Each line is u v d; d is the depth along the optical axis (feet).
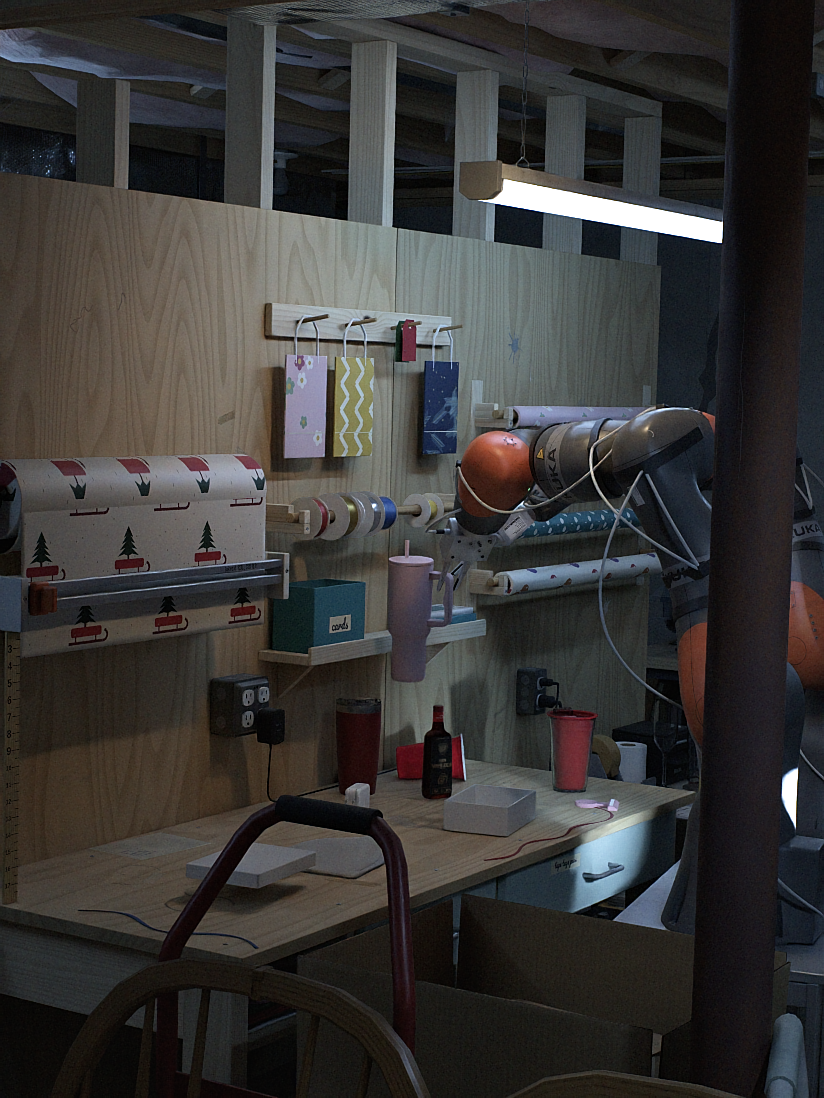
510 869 11.209
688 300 22.541
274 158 20.938
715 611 7.292
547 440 11.152
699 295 22.467
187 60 15.209
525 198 11.533
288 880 10.605
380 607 13.558
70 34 14.130
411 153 21.456
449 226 24.143
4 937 10.060
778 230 7.103
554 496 11.201
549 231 15.682
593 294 15.809
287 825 11.913
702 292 22.445
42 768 10.876
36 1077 11.000
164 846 11.289
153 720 11.635
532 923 9.553
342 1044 8.542
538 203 11.692
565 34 13.910
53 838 10.987
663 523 10.484
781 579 7.237
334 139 20.221
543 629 15.493
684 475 10.462
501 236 23.771
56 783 10.978
